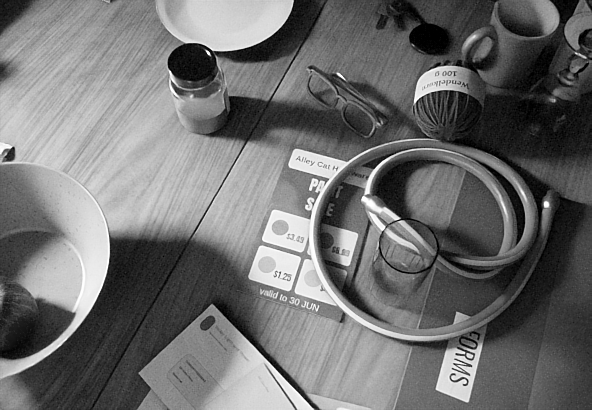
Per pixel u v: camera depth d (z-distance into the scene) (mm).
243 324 648
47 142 752
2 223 675
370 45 820
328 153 742
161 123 765
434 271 669
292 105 777
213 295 662
